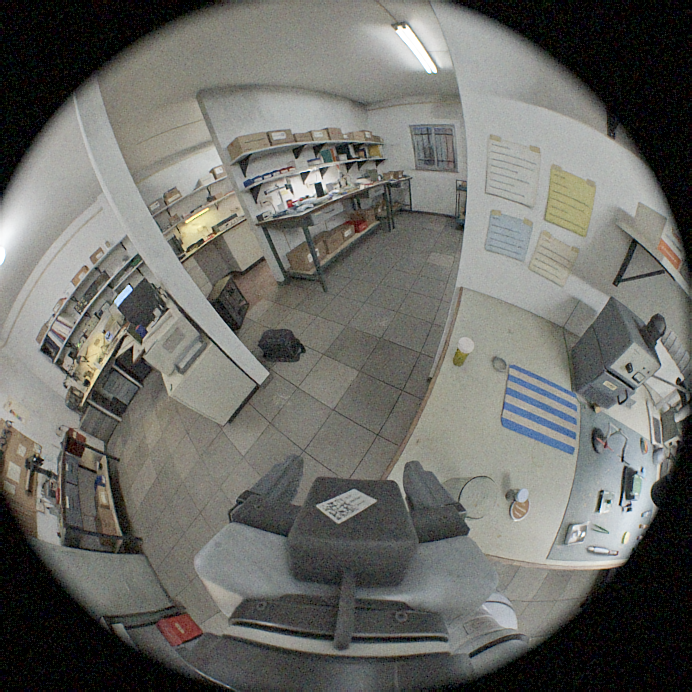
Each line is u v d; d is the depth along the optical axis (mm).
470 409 347
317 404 1287
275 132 1071
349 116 1724
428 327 1462
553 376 297
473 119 156
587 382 192
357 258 2419
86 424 1082
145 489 963
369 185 1962
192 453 1198
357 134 1797
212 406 1135
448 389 392
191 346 1026
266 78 567
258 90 707
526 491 162
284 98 958
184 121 708
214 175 1983
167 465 1138
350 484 55
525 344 384
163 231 1844
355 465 980
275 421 1269
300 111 1215
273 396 1404
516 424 280
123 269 1594
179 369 955
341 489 52
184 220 2009
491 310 490
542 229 252
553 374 300
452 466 288
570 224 168
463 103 131
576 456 152
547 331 375
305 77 706
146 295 1184
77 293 996
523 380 329
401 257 2226
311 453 1080
